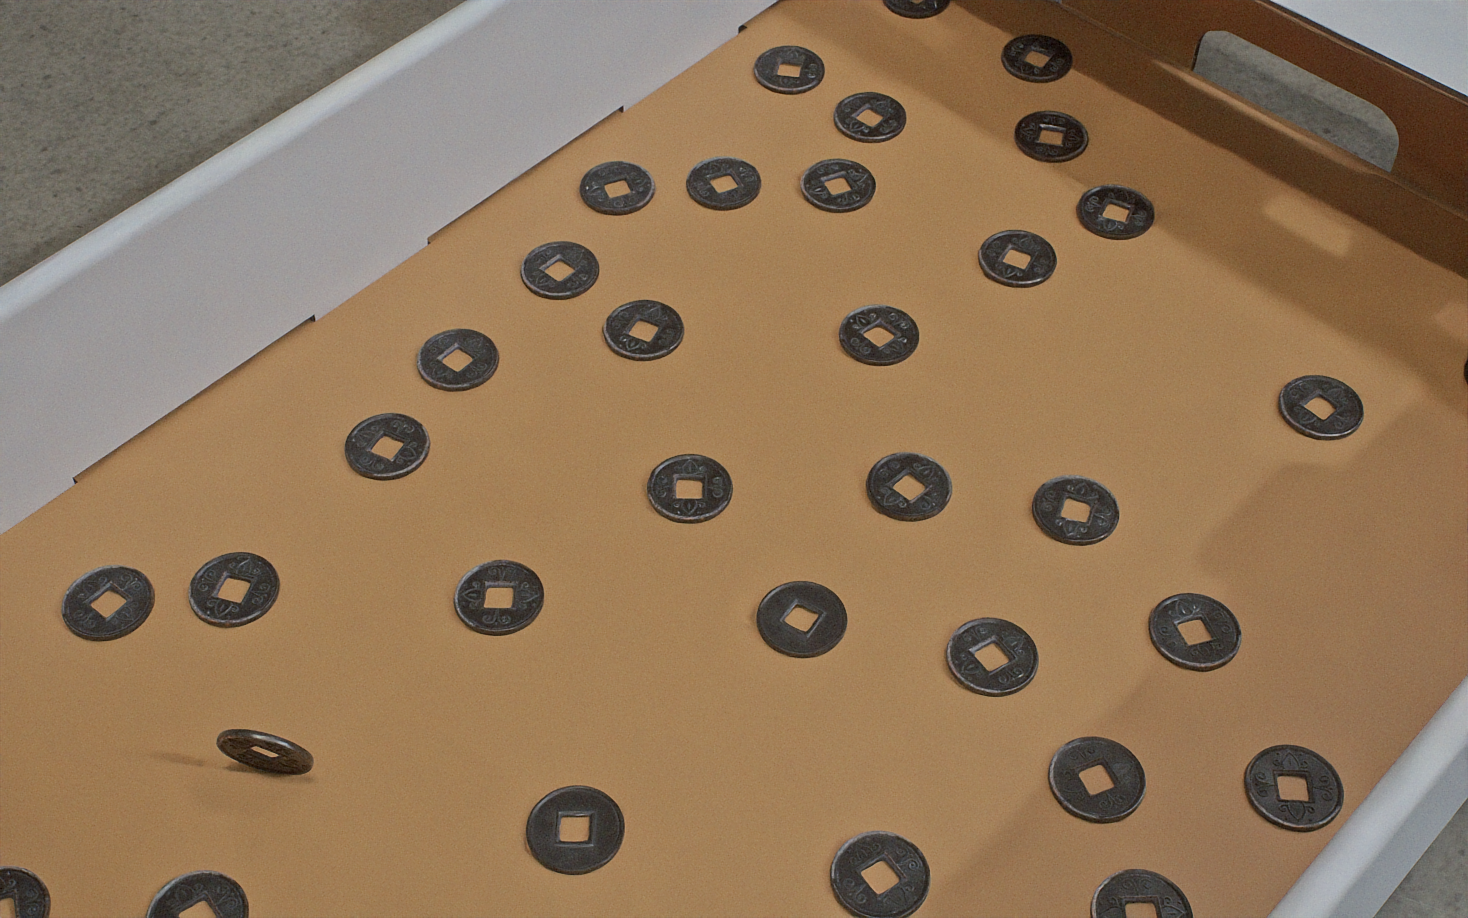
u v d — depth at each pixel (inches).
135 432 26.22
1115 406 26.79
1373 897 20.84
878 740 23.43
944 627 24.47
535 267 28.34
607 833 22.54
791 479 25.96
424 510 25.61
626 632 24.40
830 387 26.99
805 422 26.59
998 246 28.65
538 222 29.04
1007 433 26.48
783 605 24.57
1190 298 28.09
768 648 24.26
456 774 23.11
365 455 26.10
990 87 31.02
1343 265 28.53
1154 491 25.85
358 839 22.57
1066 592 24.81
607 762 23.22
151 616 24.53
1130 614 24.60
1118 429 26.53
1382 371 27.22
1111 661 24.16
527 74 28.40
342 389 26.93
